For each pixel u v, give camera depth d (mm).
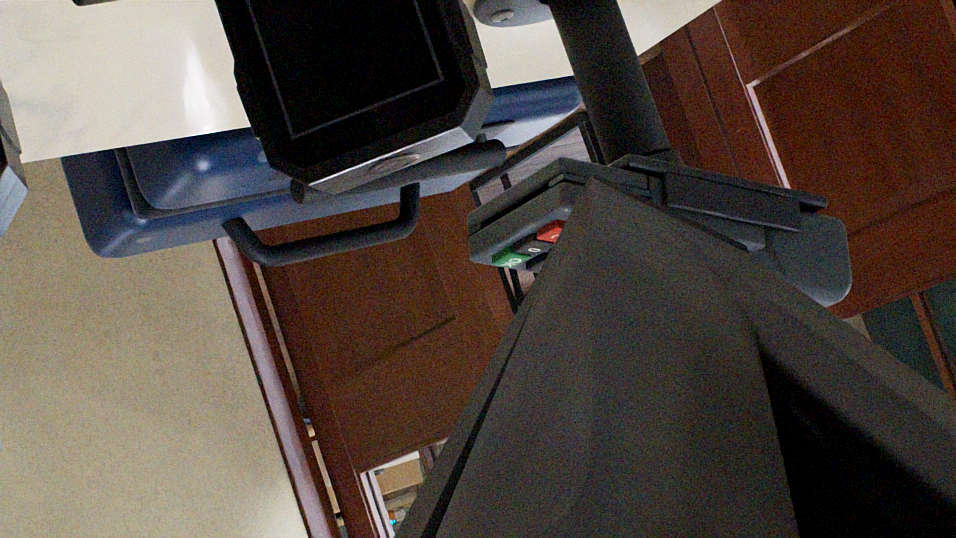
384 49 440
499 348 85
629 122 761
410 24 439
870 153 3704
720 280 81
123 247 1201
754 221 741
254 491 3084
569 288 67
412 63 438
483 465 60
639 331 55
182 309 3119
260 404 3145
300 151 442
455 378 2730
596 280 61
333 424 3107
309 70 443
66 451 2914
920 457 66
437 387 2781
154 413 3024
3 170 363
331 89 442
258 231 3200
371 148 438
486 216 743
